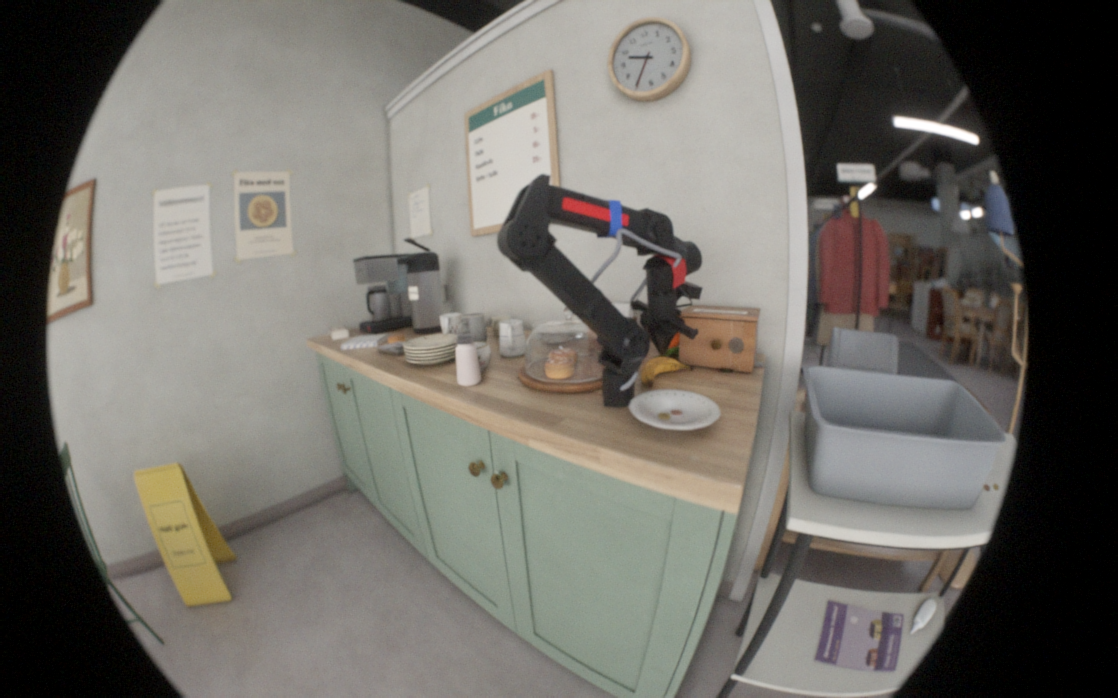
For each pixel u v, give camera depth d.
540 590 0.695
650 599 0.494
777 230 0.721
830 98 3.141
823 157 4.935
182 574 0.722
